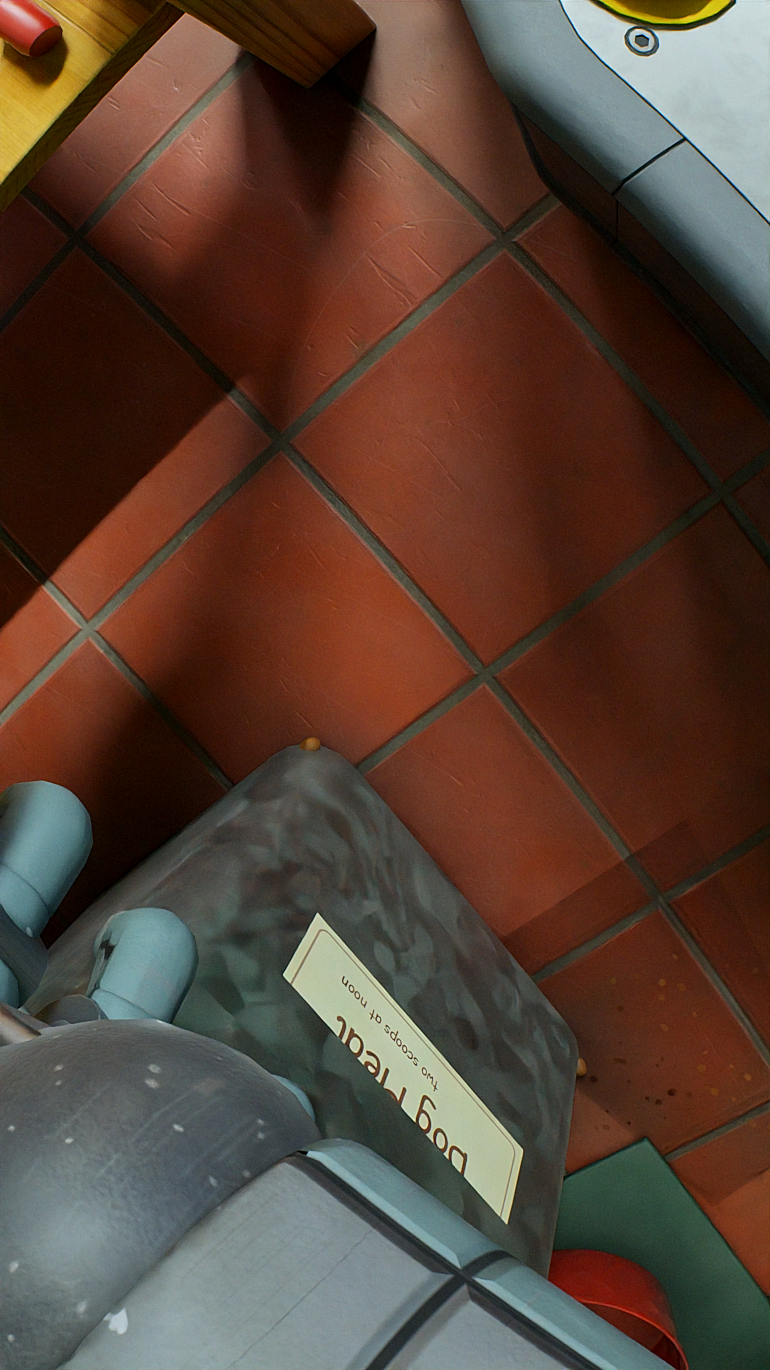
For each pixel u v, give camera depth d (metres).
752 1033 0.564
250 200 0.475
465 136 0.424
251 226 0.481
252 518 0.551
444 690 0.553
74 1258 0.051
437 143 0.430
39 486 0.586
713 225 0.210
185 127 0.467
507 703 0.543
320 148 0.451
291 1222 0.051
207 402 0.531
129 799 0.652
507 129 0.415
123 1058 0.059
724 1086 0.585
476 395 0.481
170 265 0.505
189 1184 0.053
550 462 0.482
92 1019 0.163
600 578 0.497
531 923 0.605
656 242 0.250
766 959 0.544
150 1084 0.057
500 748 0.555
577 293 0.441
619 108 0.204
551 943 0.590
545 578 0.508
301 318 0.495
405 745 0.574
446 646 0.543
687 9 0.182
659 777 0.528
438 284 0.463
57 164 0.497
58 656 0.628
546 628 0.519
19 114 0.345
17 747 0.665
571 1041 0.595
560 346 0.456
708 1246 0.629
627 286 0.430
